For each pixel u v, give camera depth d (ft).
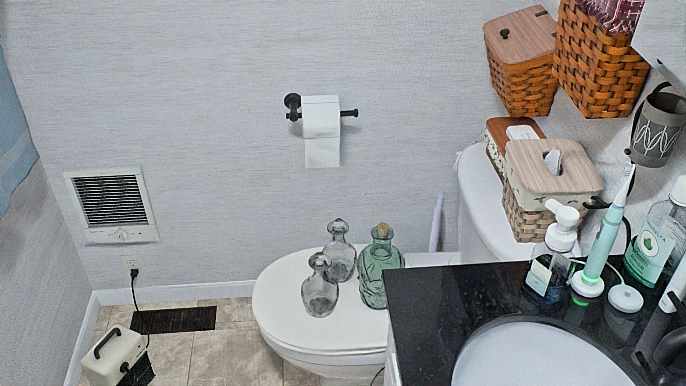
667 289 3.203
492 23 4.964
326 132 5.282
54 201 6.023
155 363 6.482
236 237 6.630
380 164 6.151
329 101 5.259
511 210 4.405
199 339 6.728
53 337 5.829
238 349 6.626
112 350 5.734
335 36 5.207
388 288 3.383
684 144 3.232
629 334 3.140
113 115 5.515
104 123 5.561
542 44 4.500
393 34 5.242
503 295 3.345
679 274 3.096
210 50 5.189
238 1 4.935
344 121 5.777
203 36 5.102
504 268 3.505
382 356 5.083
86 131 5.599
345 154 6.031
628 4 3.102
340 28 5.163
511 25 4.844
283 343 5.076
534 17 4.822
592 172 4.092
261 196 6.286
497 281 3.426
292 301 5.301
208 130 5.708
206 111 5.573
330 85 5.512
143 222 6.284
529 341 3.363
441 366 2.985
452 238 6.937
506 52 4.576
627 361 3.010
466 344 3.107
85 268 6.733
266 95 5.520
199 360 6.513
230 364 6.475
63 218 6.226
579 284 3.340
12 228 5.126
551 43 4.471
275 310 5.225
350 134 5.880
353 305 5.267
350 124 5.805
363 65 5.410
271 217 6.486
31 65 5.134
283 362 6.507
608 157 4.036
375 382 5.674
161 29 5.030
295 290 5.400
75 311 6.415
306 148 5.377
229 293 7.151
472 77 5.588
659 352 2.476
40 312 5.576
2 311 4.884
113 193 6.065
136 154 5.812
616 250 3.997
